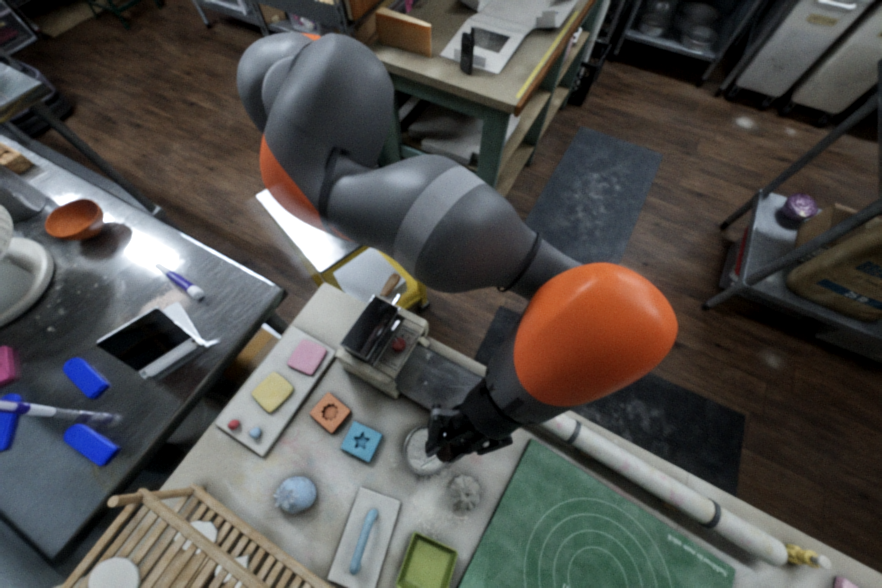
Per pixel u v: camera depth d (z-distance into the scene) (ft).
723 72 8.718
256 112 2.286
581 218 6.685
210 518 2.001
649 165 7.297
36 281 2.559
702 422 5.042
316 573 1.979
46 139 7.706
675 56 9.022
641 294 0.927
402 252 1.202
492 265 1.226
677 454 4.856
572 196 6.929
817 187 7.035
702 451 4.872
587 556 1.984
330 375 2.478
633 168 7.256
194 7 10.143
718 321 5.752
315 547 2.032
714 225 6.620
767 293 4.957
